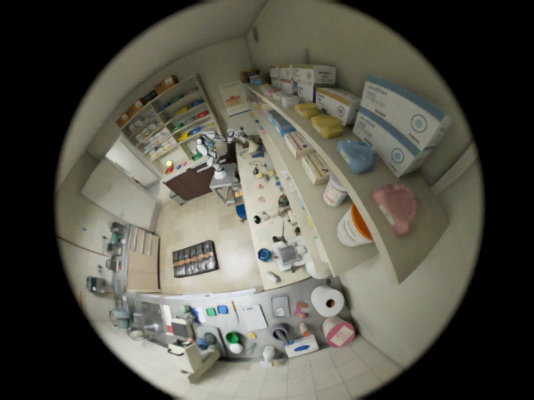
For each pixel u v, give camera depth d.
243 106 1.569
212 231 2.141
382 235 0.119
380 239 0.120
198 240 2.089
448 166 0.076
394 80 0.103
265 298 0.804
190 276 1.761
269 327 0.678
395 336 0.173
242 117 1.731
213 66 0.909
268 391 0.187
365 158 0.150
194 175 2.020
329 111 0.269
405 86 0.089
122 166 2.161
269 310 0.752
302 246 0.924
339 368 0.245
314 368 0.314
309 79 0.261
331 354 0.392
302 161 0.517
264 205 1.321
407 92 0.063
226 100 1.408
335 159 0.191
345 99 0.192
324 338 0.560
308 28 0.159
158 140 1.411
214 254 1.860
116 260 1.034
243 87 1.302
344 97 0.195
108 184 1.186
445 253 0.091
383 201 0.125
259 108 0.966
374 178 0.161
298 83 0.325
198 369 0.266
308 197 0.456
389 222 0.123
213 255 1.806
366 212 0.141
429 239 0.092
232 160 2.091
